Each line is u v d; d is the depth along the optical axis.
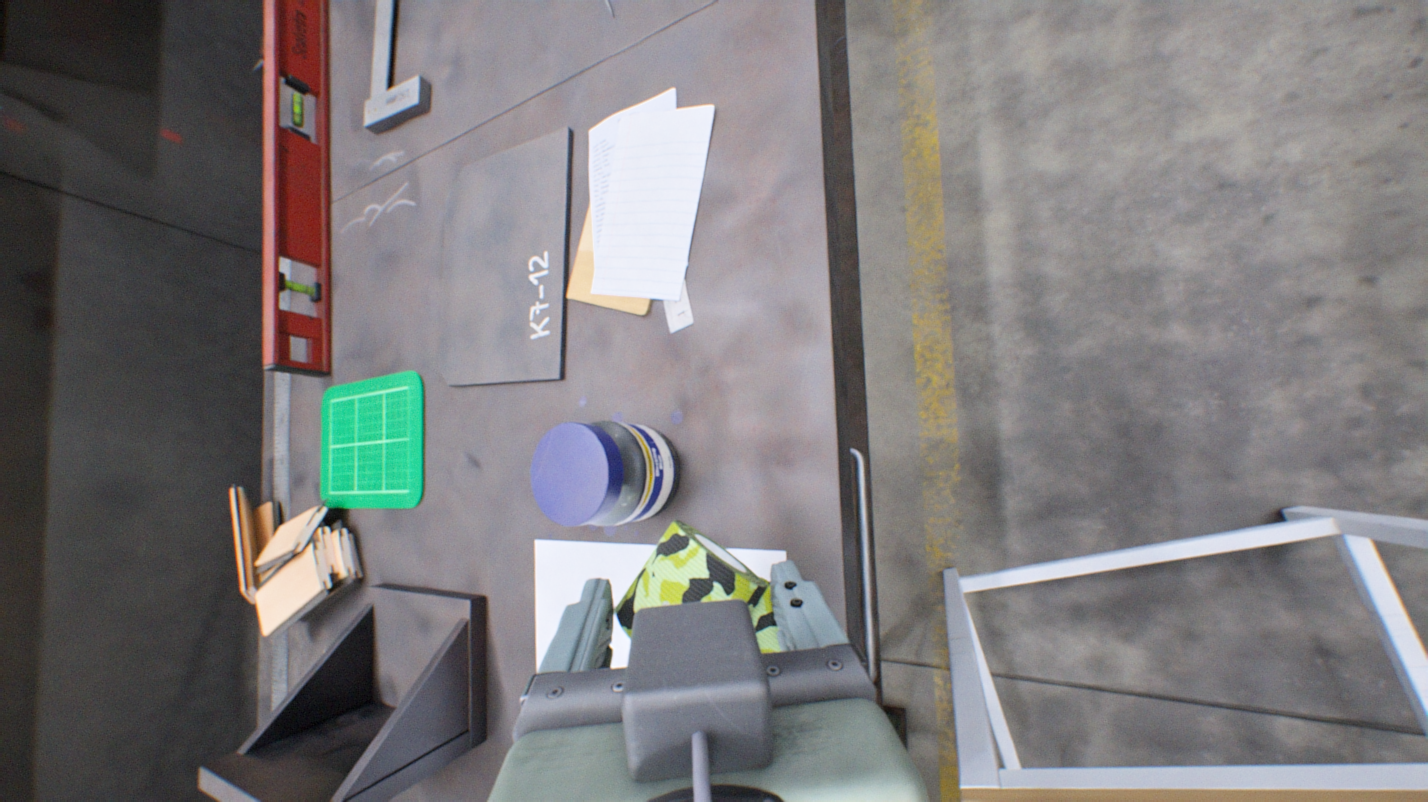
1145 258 0.871
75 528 0.499
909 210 1.056
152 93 0.567
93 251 0.520
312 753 0.359
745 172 0.309
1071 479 0.908
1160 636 0.843
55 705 0.482
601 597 0.198
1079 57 0.926
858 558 0.876
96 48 0.530
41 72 0.496
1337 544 0.678
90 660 0.503
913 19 1.067
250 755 0.359
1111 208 0.896
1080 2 0.929
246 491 0.623
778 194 0.298
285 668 0.547
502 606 0.395
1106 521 0.882
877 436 1.069
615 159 0.352
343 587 0.476
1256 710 0.790
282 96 0.605
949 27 1.033
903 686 1.027
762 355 0.299
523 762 0.106
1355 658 0.740
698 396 0.319
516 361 0.389
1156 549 0.749
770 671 0.131
